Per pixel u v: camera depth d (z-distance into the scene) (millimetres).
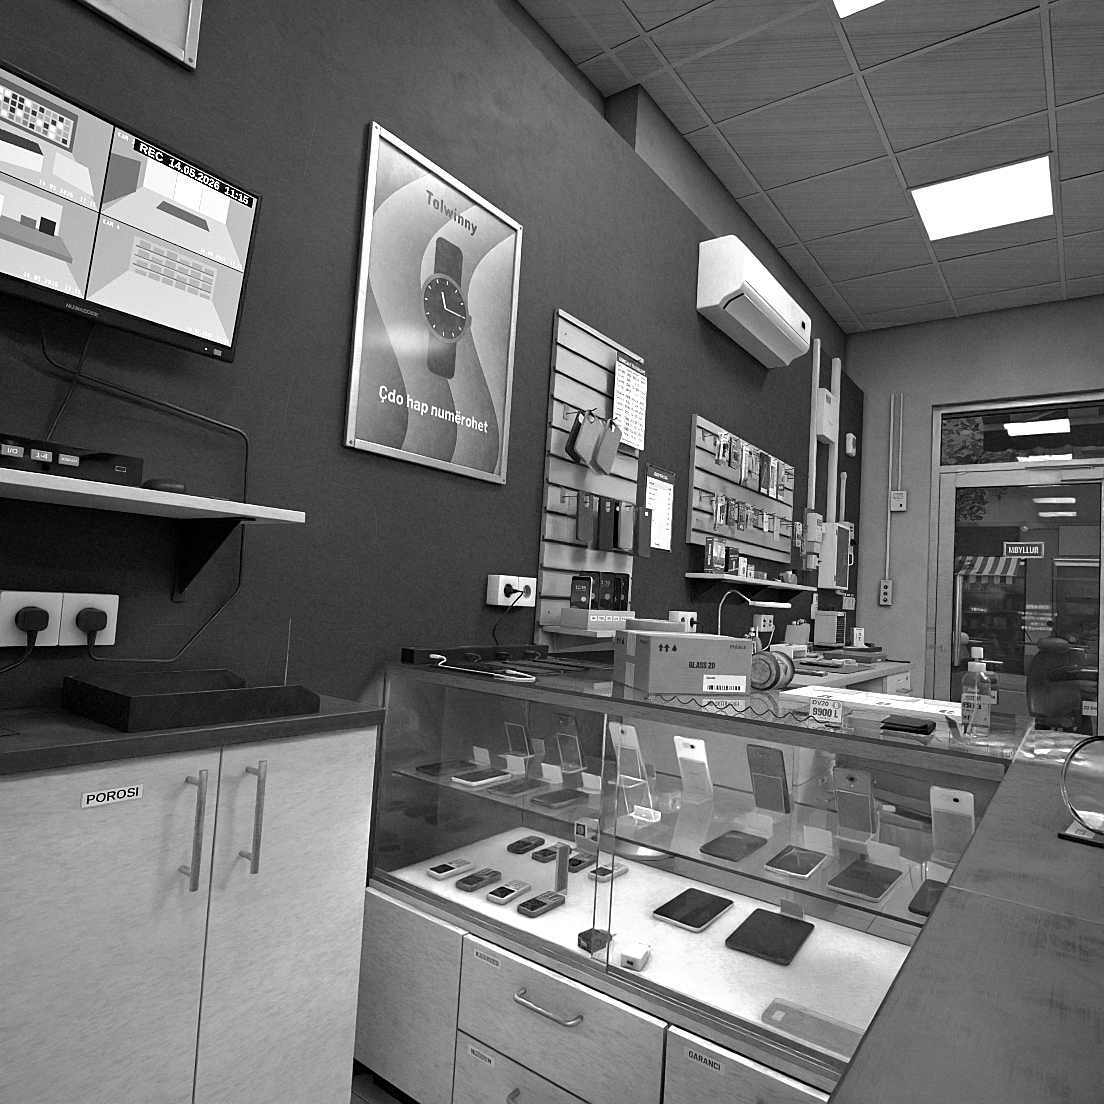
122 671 1227
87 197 1072
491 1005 1362
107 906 955
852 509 5018
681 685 1377
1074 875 503
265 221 1430
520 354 2076
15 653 1103
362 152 1617
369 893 1591
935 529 4936
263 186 1425
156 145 1132
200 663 1336
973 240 3905
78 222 1068
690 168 3249
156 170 1138
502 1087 1330
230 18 1364
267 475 1441
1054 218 3638
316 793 1216
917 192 3475
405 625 1739
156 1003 1007
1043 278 4280
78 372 1145
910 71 2715
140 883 988
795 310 3371
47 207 1035
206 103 1330
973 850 547
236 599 1392
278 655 1466
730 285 2906
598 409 2372
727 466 3224
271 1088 1152
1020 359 4658
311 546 1526
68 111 1035
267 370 1438
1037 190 3391
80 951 929
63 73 1142
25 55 1100
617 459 2471
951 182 3376
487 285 1949
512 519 2057
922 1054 286
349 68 1585
